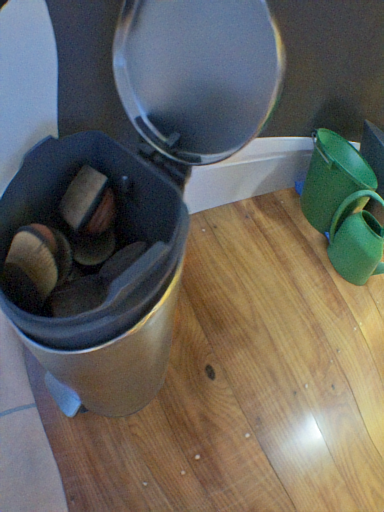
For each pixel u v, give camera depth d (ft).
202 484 1.051
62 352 0.506
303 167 2.360
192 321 1.564
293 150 2.105
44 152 0.723
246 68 0.560
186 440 1.187
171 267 0.582
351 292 1.916
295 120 1.928
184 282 1.698
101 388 0.740
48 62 0.752
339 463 1.115
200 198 1.967
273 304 1.725
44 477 0.842
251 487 1.055
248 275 1.817
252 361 1.487
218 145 0.760
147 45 0.695
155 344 0.766
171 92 0.764
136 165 0.755
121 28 0.652
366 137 1.907
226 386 1.385
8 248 0.667
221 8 0.464
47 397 1.118
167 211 0.765
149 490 0.978
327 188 1.904
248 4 0.415
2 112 0.766
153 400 1.275
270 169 2.136
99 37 0.811
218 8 0.469
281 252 1.992
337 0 1.119
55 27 0.679
